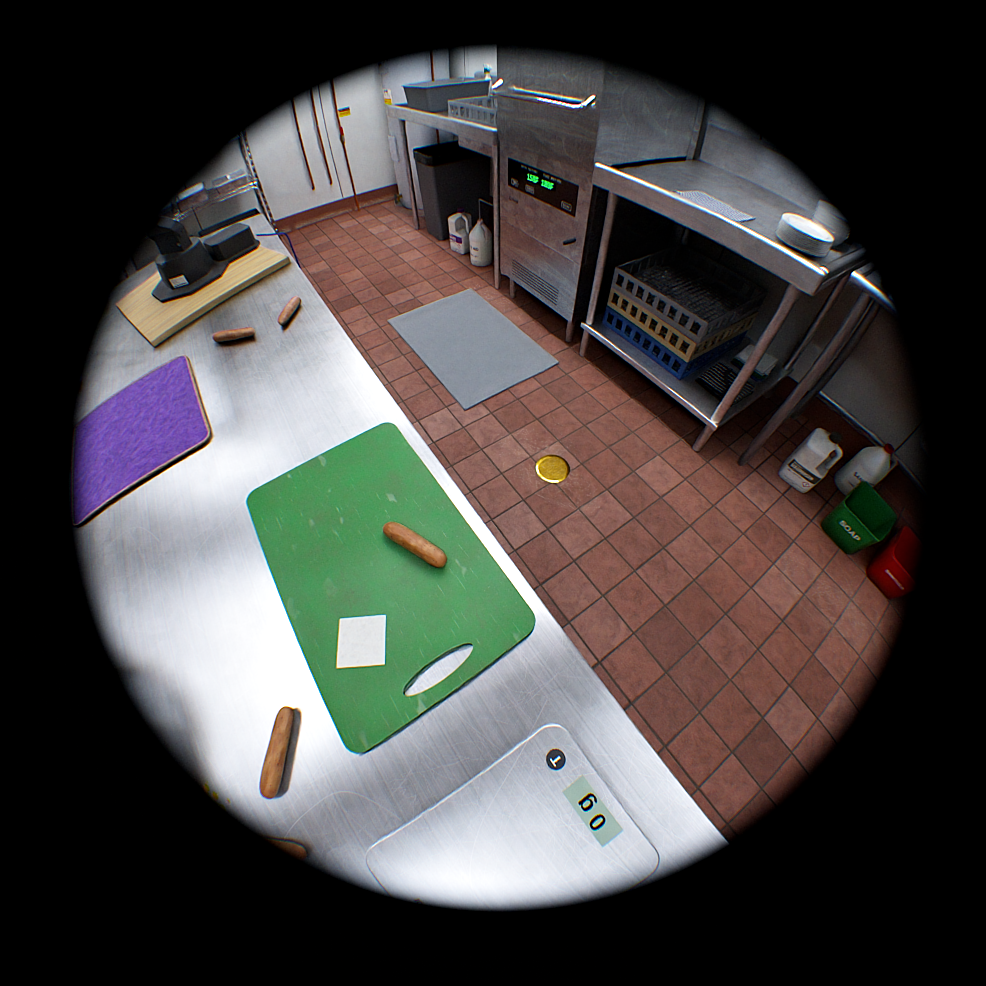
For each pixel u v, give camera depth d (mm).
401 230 2908
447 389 1861
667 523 1461
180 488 503
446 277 2470
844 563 1345
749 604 1278
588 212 1452
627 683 1152
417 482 493
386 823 303
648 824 299
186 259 748
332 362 644
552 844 281
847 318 972
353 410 580
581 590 1322
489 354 2011
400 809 310
